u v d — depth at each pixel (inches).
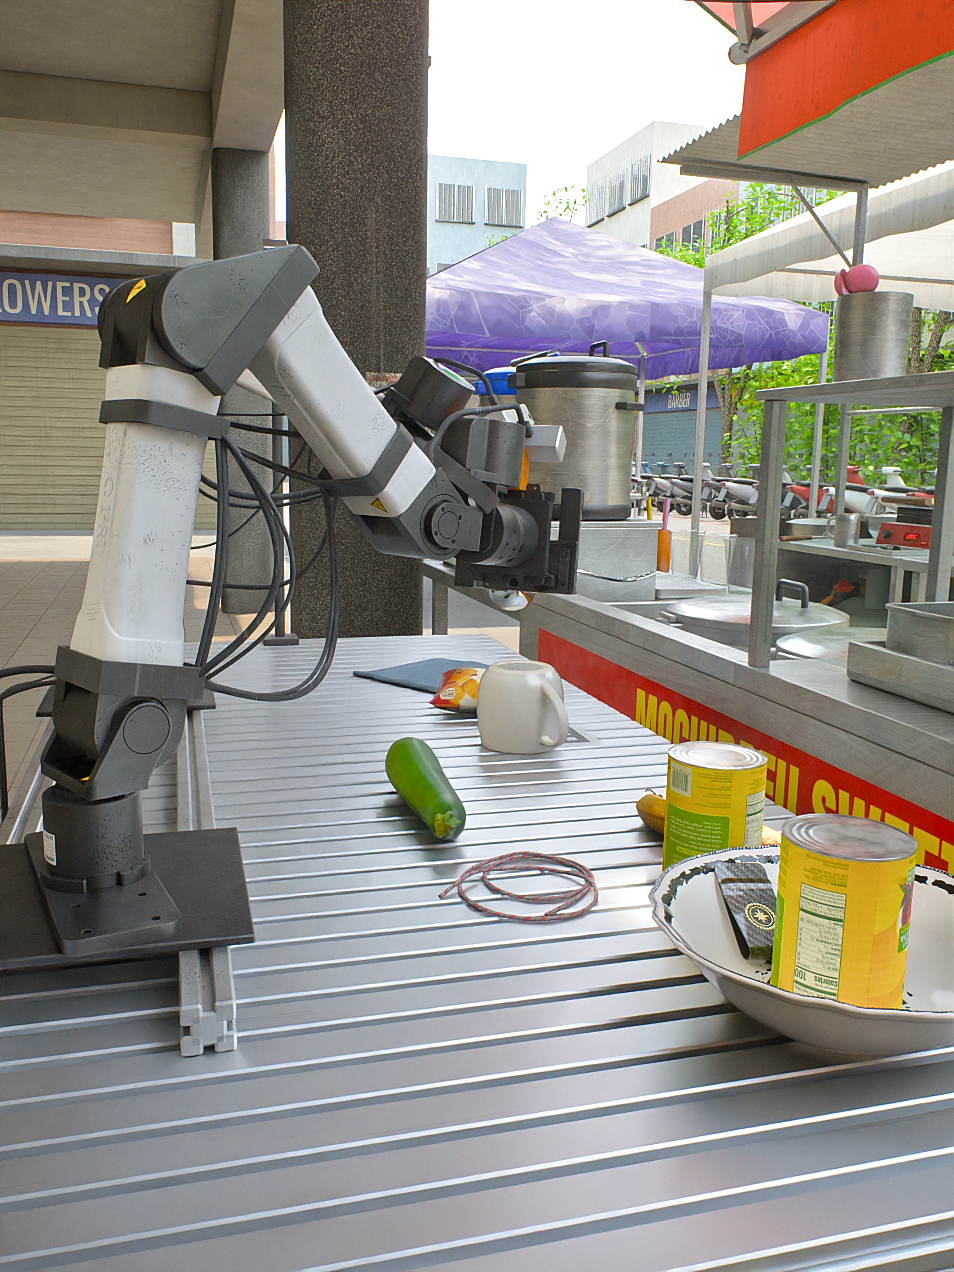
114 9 215.86
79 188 363.88
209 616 27.31
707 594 89.35
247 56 205.06
